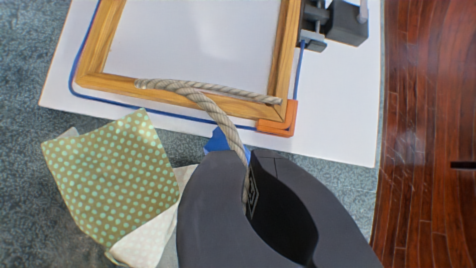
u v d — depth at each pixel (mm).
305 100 313
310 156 310
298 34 303
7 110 280
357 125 315
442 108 1320
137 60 298
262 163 129
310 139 306
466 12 1411
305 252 97
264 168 123
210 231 84
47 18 301
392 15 1373
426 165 1260
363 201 308
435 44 1375
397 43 1348
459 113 1325
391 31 1355
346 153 308
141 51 301
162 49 303
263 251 79
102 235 249
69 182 253
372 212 308
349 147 310
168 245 279
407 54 1346
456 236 1220
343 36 311
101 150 283
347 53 328
